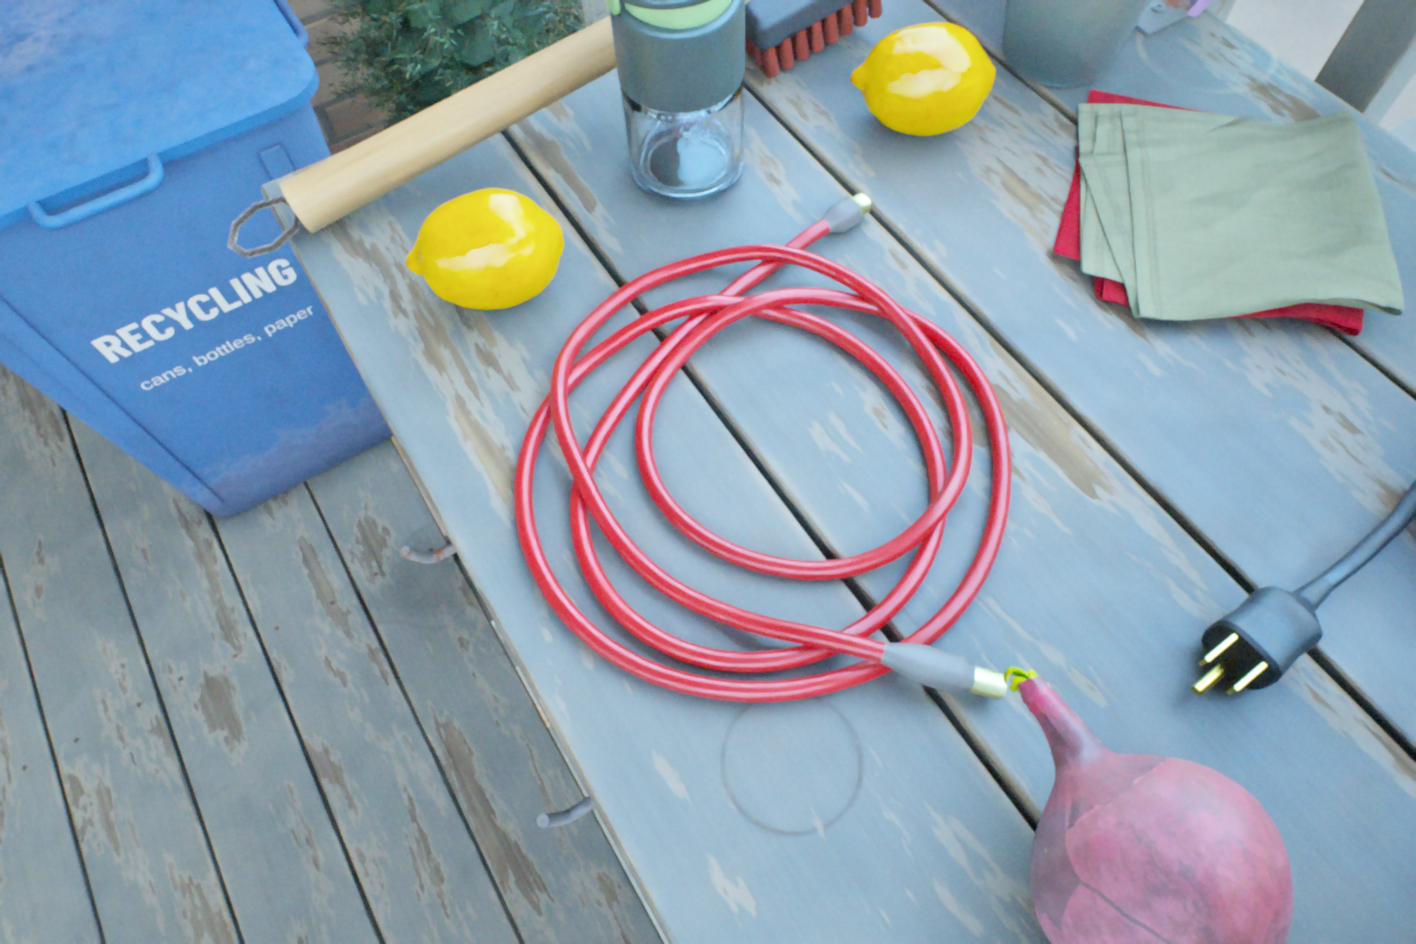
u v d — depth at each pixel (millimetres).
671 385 424
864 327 436
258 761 1184
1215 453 397
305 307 1117
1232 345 424
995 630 362
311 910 1097
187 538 1343
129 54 902
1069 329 432
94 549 1339
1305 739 338
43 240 877
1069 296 441
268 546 1333
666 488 391
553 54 469
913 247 461
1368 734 338
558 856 1117
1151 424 405
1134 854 259
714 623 368
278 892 1107
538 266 420
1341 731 339
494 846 1125
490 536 389
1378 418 403
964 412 402
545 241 420
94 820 1155
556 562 383
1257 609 338
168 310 1013
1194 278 432
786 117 508
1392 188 468
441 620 1270
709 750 343
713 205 477
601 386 425
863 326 436
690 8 385
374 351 439
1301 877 316
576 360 432
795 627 350
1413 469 390
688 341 423
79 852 1144
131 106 865
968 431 396
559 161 497
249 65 892
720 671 358
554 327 442
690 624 368
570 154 499
